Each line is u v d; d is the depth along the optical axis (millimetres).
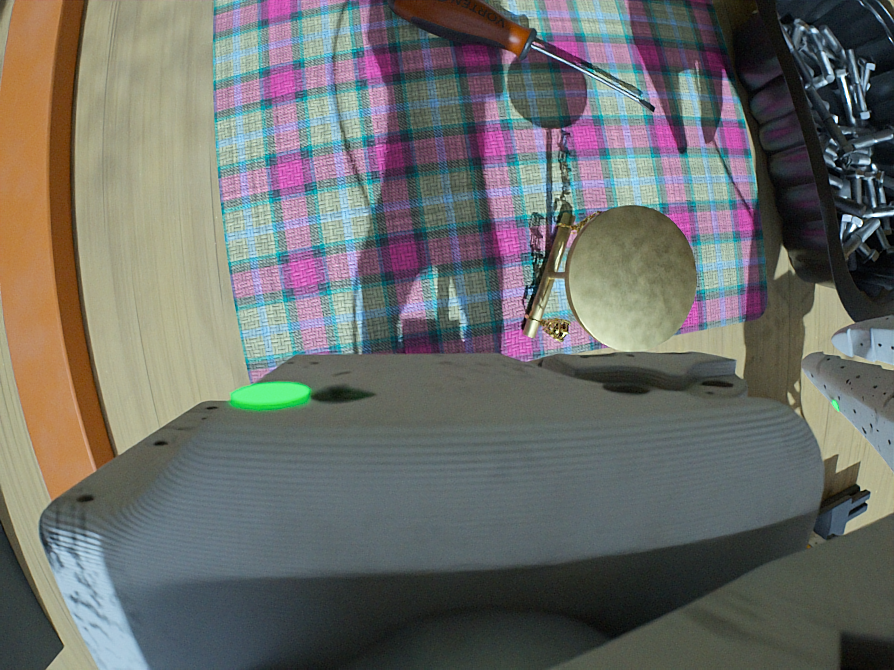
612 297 124
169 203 200
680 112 212
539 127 208
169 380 212
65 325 186
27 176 168
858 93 197
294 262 208
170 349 210
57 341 182
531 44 183
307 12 190
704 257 224
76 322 196
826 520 235
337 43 194
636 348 127
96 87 185
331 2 190
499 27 179
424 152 206
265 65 192
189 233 203
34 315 179
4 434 205
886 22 163
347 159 203
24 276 175
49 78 161
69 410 188
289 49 192
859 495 248
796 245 212
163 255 203
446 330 218
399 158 205
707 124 214
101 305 203
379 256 211
